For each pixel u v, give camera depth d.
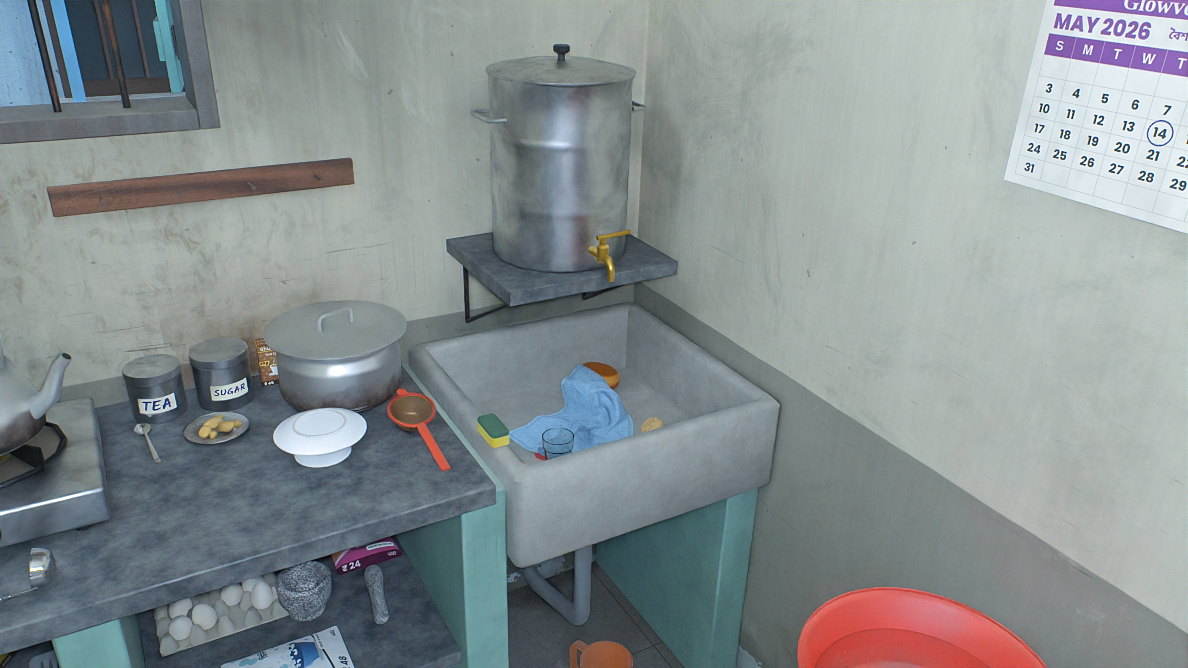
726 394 1.892
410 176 1.823
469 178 1.890
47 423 1.468
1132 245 1.129
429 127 1.803
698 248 1.954
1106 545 1.241
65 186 1.514
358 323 1.724
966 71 1.288
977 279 1.339
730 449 1.764
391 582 1.878
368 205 1.803
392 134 1.771
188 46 1.532
